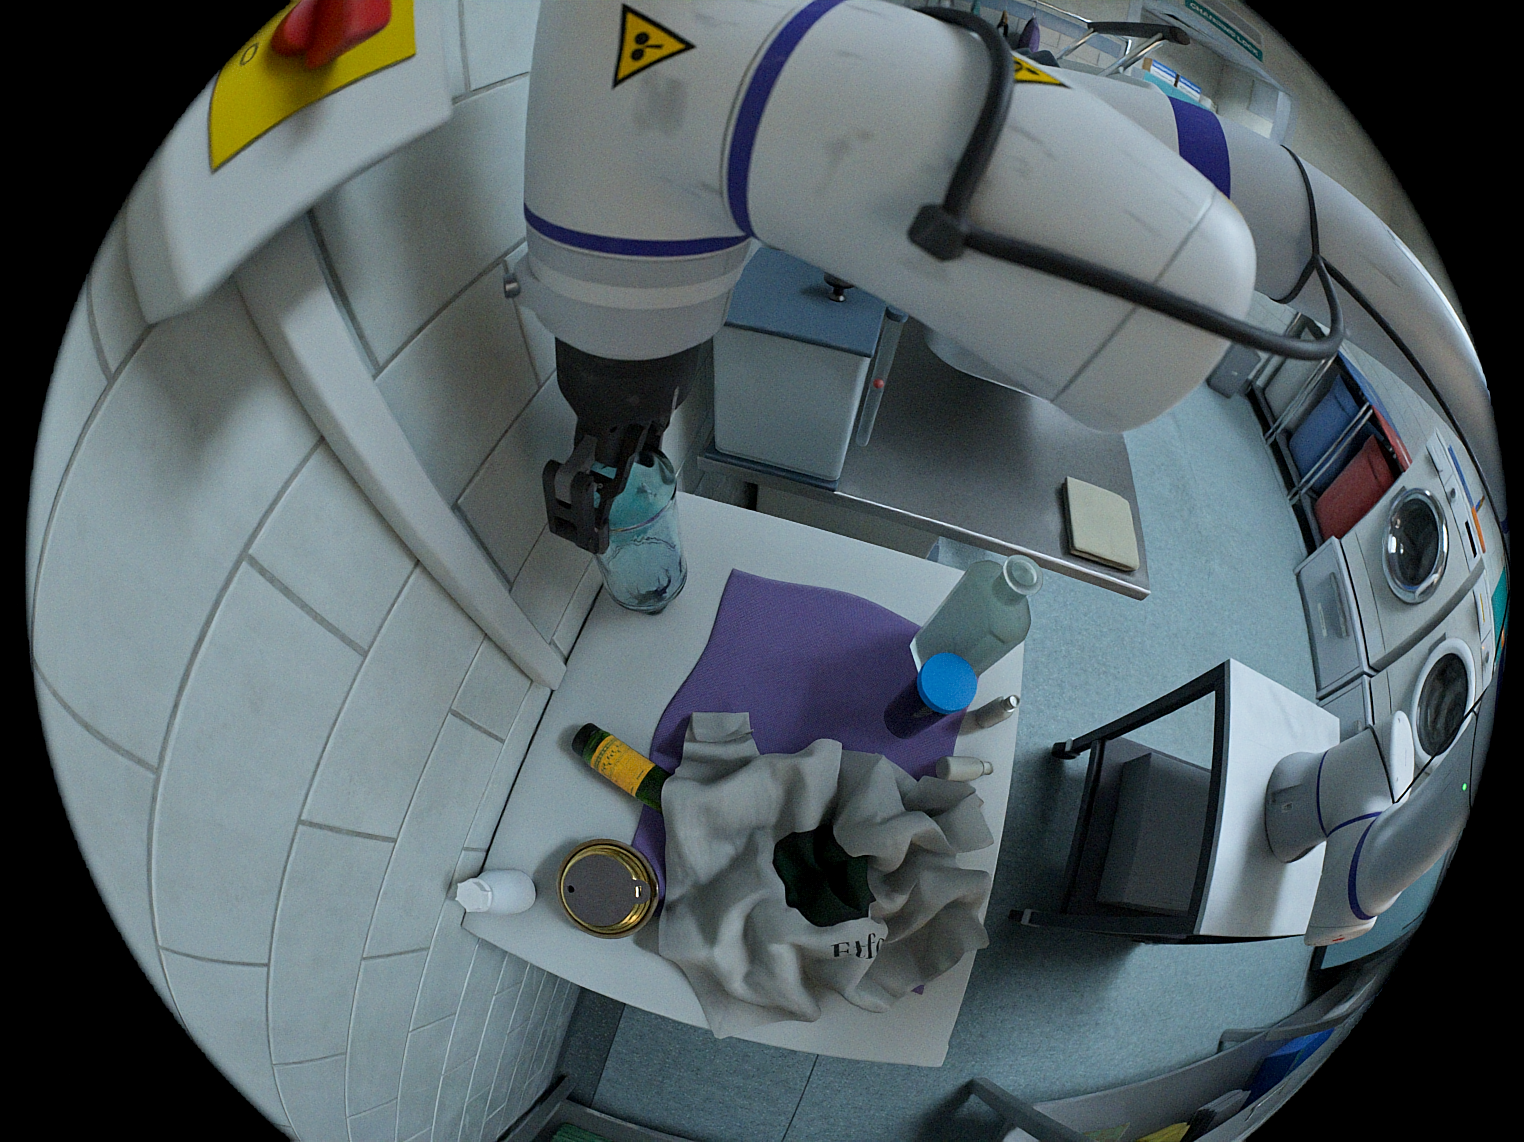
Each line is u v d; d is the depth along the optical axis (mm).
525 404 309
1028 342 121
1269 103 1265
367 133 71
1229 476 1827
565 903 325
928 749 452
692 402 641
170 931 53
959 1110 714
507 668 374
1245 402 2220
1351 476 1344
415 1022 257
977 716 466
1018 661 502
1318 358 79
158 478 83
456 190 175
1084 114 77
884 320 842
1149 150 77
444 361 221
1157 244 83
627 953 349
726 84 96
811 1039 318
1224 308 83
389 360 186
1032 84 78
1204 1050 656
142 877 50
